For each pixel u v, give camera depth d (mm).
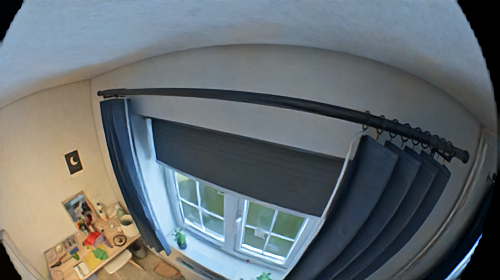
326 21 180
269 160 670
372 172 275
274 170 673
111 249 1035
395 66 253
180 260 1174
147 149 986
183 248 1167
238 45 440
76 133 1069
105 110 674
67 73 439
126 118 678
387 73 280
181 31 296
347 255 345
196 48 502
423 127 256
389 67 271
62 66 285
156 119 853
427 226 273
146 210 889
